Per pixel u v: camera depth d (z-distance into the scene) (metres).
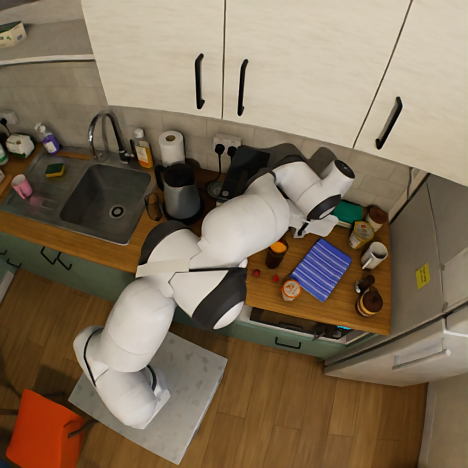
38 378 1.667
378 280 1.126
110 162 1.421
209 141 1.243
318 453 1.497
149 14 0.529
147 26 0.555
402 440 1.497
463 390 1.306
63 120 1.324
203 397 0.884
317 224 0.900
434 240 0.893
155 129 1.255
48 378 1.675
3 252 1.684
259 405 1.660
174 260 0.479
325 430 1.570
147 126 1.250
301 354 1.824
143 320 0.441
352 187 1.238
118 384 0.554
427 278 0.888
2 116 1.333
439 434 1.348
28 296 1.961
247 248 0.487
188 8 0.505
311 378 1.743
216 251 0.484
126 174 1.434
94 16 0.545
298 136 1.097
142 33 0.573
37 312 1.904
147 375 0.719
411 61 0.466
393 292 1.123
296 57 0.547
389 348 1.024
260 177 0.611
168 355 0.951
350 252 1.190
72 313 1.918
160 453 0.785
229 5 0.484
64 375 1.696
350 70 0.534
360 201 1.295
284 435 1.563
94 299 1.979
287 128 0.714
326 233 0.925
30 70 1.072
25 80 1.127
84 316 1.912
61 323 1.876
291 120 0.690
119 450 1.484
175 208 1.166
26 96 1.218
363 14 0.425
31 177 1.383
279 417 1.621
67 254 1.251
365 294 1.017
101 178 1.501
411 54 0.454
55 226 1.224
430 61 0.448
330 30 0.475
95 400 0.859
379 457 1.453
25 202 1.296
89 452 1.458
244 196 0.523
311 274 1.127
